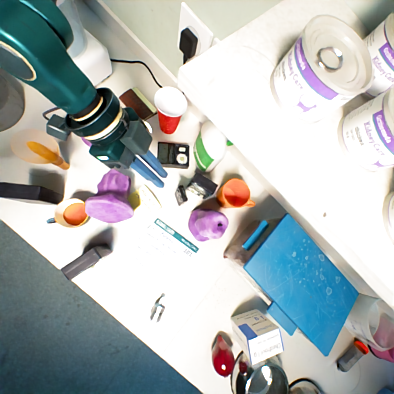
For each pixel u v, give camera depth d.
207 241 0.485
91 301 1.122
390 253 0.154
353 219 0.149
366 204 0.156
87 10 0.506
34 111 0.424
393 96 0.136
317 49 0.121
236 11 0.285
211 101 0.131
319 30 0.123
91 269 0.400
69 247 0.396
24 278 1.052
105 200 0.333
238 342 0.428
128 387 1.099
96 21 0.507
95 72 0.427
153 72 0.522
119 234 0.428
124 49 0.516
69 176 0.420
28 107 0.422
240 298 0.483
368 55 0.130
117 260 0.418
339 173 0.153
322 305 0.378
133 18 0.443
